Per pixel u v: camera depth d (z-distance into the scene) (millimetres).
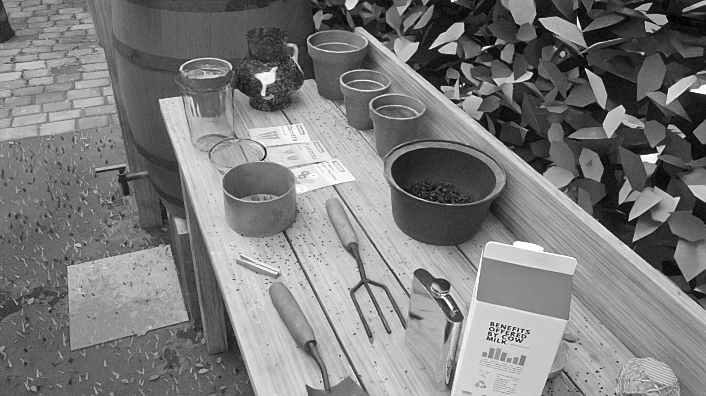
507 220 987
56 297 1932
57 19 4063
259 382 720
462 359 581
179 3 1310
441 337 675
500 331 546
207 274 1585
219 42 1356
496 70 1055
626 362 770
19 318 1852
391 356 761
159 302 1926
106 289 1965
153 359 1743
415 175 1043
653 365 696
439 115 1129
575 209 839
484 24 1548
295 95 1379
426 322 707
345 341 779
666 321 717
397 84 1270
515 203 957
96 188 2440
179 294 1959
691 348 690
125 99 1543
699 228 729
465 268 906
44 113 2952
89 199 2380
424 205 895
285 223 959
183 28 1336
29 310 1881
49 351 1752
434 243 945
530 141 1263
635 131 1085
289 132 1227
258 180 1023
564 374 749
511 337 546
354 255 891
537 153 1157
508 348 555
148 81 1429
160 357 1750
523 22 959
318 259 908
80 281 1991
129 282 1996
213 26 1337
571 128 1118
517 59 1020
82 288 1964
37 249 2116
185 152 1151
